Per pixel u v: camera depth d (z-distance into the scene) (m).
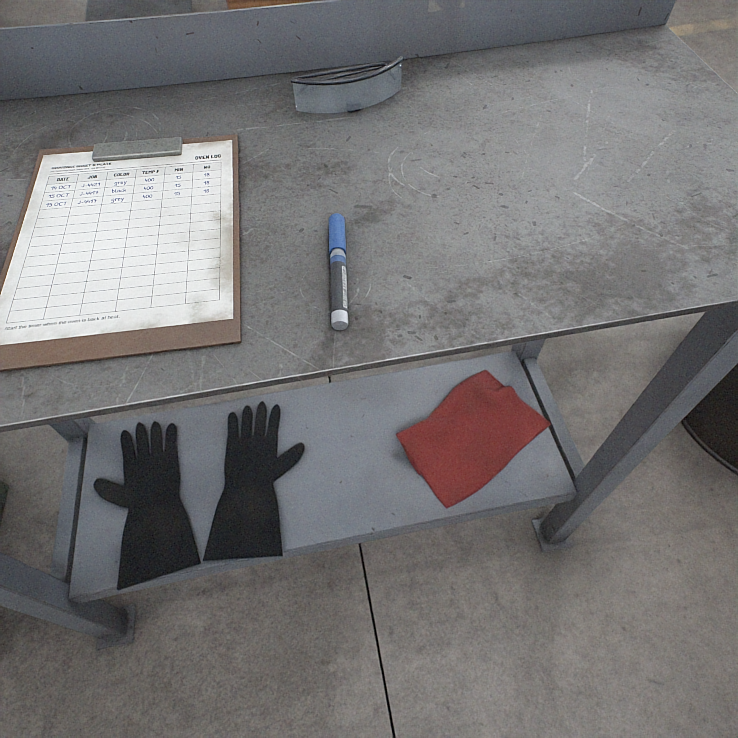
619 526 1.394
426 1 0.712
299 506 1.124
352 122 0.683
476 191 0.606
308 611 1.290
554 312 0.507
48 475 1.493
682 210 0.582
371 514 1.113
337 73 0.748
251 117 0.691
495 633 1.259
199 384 0.467
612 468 0.980
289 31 0.708
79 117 0.693
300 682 1.210
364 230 0.573
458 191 0.606
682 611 1.284
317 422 1.234
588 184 0.609
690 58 0.751
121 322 0.501
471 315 0.506
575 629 1.263
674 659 1.230
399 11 0.715
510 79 0.733
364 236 0.568
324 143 0.659
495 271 0.537
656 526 1.394
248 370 0.474
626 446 0.921
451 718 1.170
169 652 1.247
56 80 0.705
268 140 0.664
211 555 1.063
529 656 1.233
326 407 1.256
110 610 1.202
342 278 0.514
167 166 0.630
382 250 0.556
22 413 0.453
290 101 0.711
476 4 0.727
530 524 1.399
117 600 1.311
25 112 0.699
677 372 0.760
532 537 1.380
